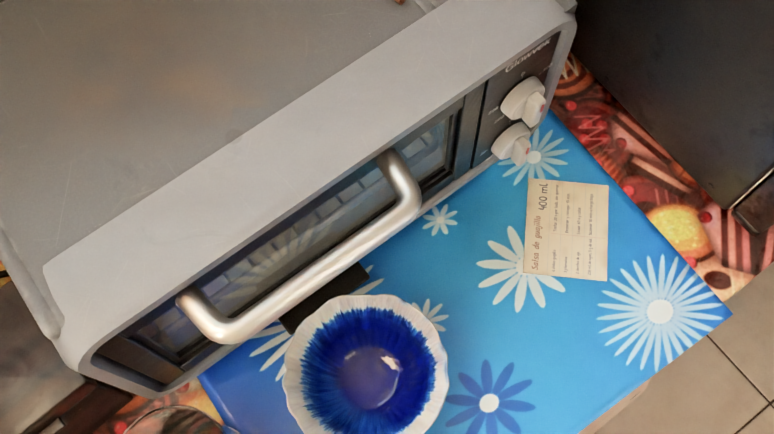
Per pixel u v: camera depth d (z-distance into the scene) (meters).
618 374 0.580
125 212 0.422
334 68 0.453
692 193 0.632
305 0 0.471
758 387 1.393
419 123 0.444
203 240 0.412
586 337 0.590
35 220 0.423
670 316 0.595
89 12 0.473
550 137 0.654
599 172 0.641
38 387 0.497
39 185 0.431
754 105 0.508
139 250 0.411
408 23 0.463
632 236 0.619
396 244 0.623
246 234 0.416
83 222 0.422
